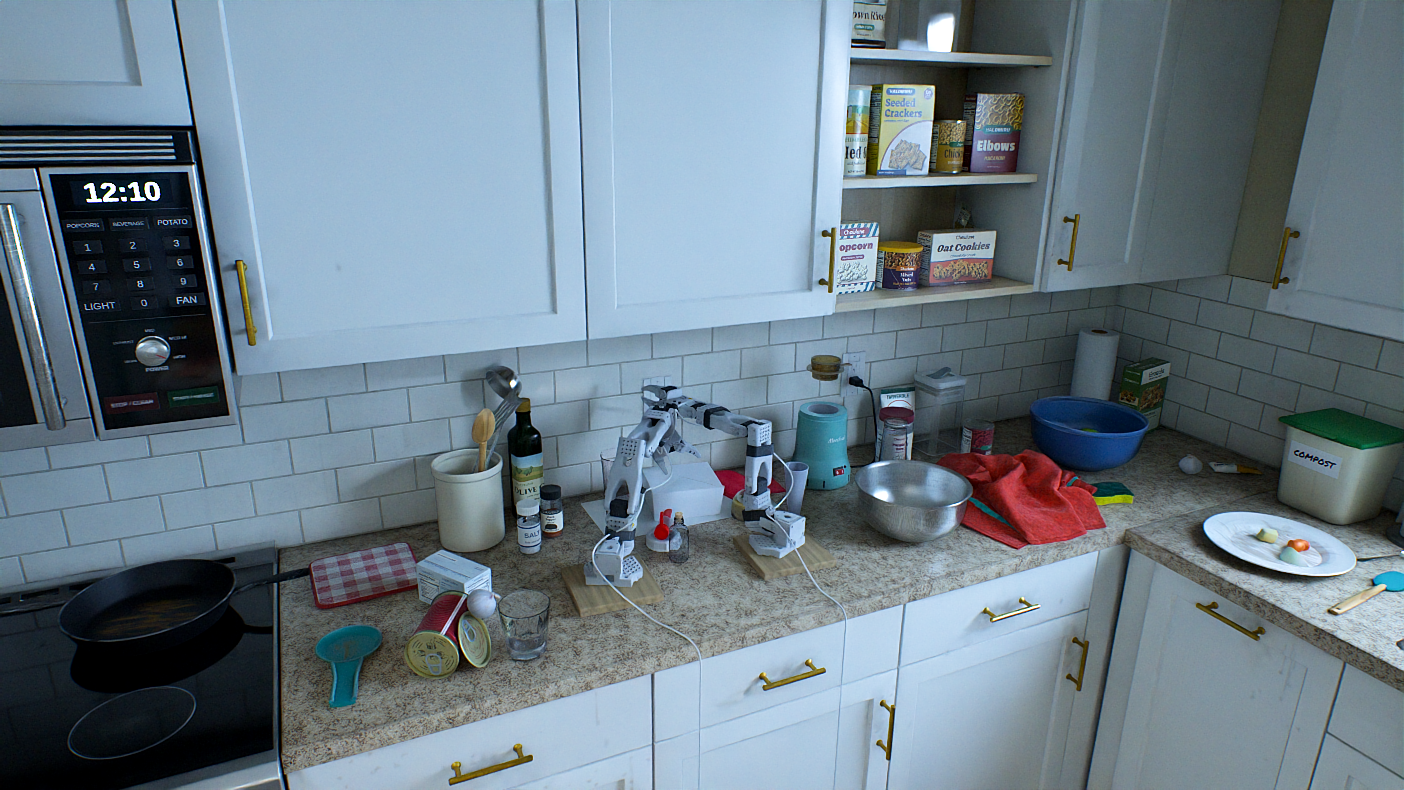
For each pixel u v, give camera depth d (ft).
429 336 4.751
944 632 5.767
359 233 4.473
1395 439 6.152
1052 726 6.619
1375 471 6.230
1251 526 6.208
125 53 3.850
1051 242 6.537
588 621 5.031
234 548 5.602
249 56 4.049
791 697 5.335
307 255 4.399
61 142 3.618
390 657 4.682
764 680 5.134
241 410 5.423
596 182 4.899
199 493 5.458
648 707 4.878
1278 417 7.244
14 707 4.248
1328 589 5.487
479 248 4.754
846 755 5.745
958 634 5.834
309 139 4.253
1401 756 4.797
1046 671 6.420
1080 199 6.550
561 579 5.465
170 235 3.859
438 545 5.854
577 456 6.510
